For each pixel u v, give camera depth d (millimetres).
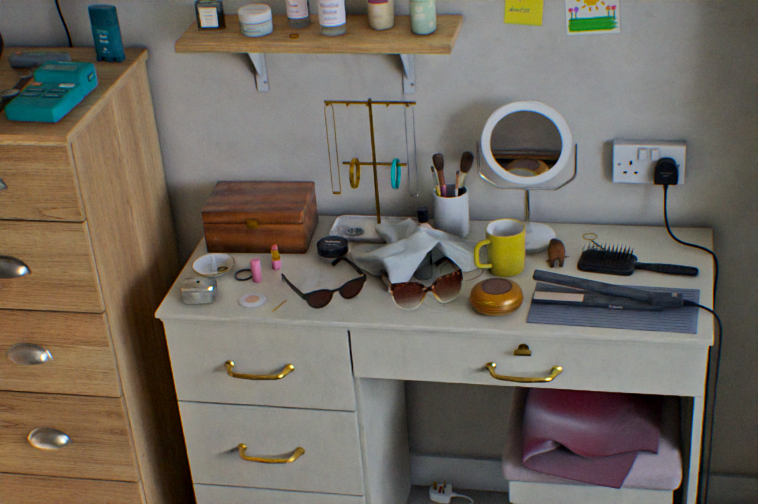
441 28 2651
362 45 2610
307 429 2810
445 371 2660
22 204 2627
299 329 2673
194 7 2819
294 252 2871
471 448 3316
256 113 2927
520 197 2913
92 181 2652
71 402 2884
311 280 2775
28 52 2820
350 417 2770
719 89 2694
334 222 2954
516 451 2736
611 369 2581
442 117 2846
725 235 2867
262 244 2871
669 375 2562
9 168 2587
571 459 2695
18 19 2915
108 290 2756
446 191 2872
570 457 2700
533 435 2672
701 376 2550
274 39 2663
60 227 2639
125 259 2835
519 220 2944
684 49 2663
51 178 2581
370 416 2857
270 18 2684
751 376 3045
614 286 2590
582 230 2876
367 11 2662
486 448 3306
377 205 2925
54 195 2601
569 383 2617
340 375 2716
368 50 2613
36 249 2680
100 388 2846
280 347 2707
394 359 2668
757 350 3005
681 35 2649
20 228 2659
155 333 3026
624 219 2893
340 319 2639
